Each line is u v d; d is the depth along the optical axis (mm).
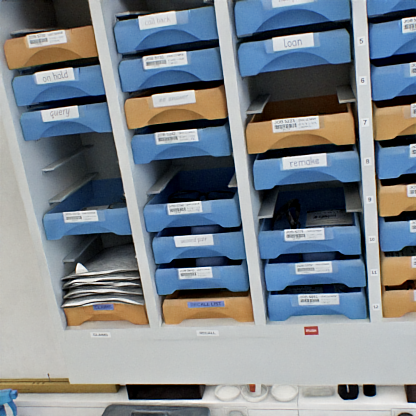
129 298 1061
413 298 952
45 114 984
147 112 941
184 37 907
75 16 1162
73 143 1209
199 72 901
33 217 1037
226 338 1039
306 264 968
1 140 1311
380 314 957
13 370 1527
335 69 1090
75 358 1126
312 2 835
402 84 844
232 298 1024
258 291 991
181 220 1005
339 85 1093
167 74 927
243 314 1026
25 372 1520
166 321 1063
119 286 1079
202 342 1053
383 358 986
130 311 1076
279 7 847
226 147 933
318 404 1283
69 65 1188
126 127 961
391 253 1051
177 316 1054
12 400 1397
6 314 1471
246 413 1330
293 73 1109
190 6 1109
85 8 1153
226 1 847
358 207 971
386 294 961
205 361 1065
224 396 1351
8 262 1417
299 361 1023
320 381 1027
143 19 897
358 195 1033
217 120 1161
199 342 1054
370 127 862
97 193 1264
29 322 1463
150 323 1059
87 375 1134
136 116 948
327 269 963
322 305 989
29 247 1389
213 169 1190
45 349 1481
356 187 1080
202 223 1001
